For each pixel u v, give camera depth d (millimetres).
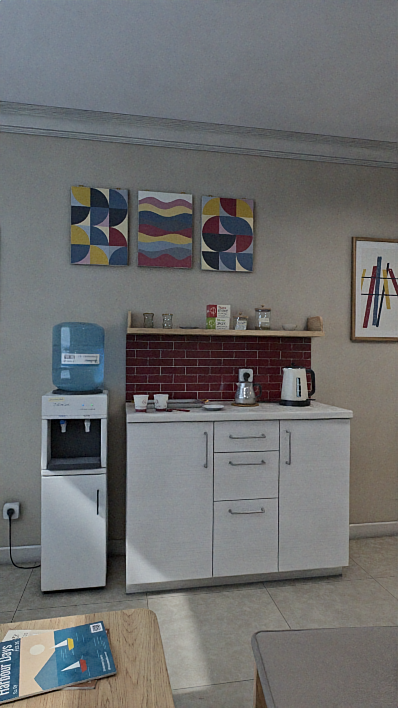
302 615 2025
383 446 2924
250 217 2722
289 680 960
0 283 2486
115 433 2608
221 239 2690
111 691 1011
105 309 2591
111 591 2215
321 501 2295
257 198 2752
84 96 2337
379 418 2917
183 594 2193
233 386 2727
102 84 2231
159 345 2642
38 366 2526
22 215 2504
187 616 2010
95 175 2574
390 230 2919
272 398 2773
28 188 2508
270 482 2244
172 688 1577
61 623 1263
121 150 2600
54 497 2160
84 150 2562
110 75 2158
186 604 2106
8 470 2502
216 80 2190
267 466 2240
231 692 1561
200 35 1881
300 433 2271
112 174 2592
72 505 2175
